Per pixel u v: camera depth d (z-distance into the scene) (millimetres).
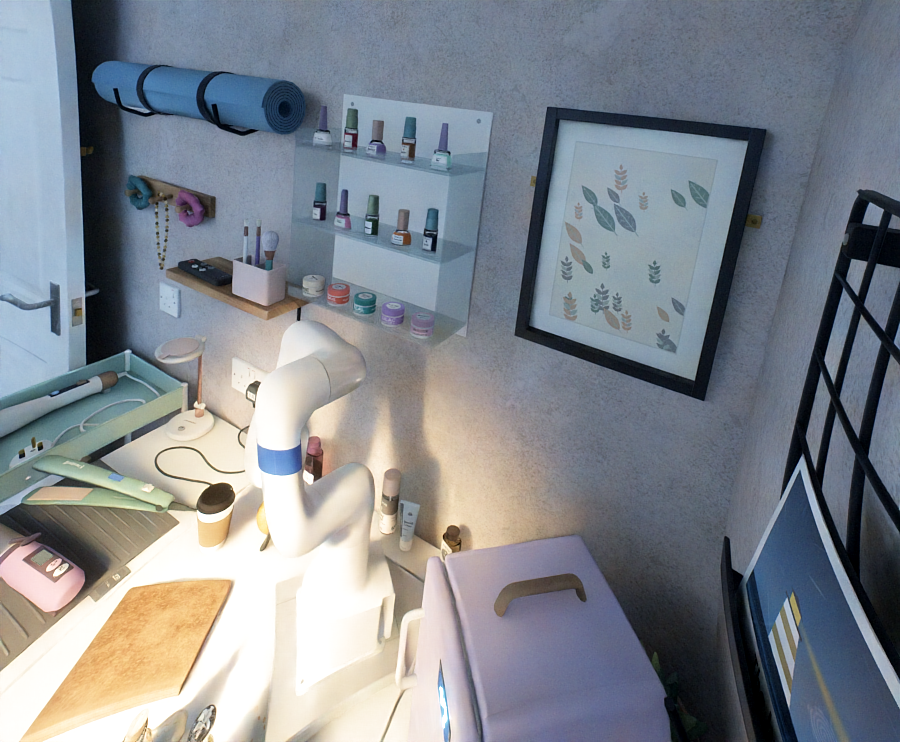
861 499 232
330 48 1052
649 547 842
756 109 695
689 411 785
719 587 792
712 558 797
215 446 1257
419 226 991
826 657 234
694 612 822
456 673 603
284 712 789
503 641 635
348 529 810
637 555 854
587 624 667
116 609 905
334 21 1039
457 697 589
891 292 282
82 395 1345
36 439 1239
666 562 832
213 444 1263
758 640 284
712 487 782
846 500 304
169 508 1057
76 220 1353
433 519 1064
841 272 303
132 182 1382
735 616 292
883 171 345
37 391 1337
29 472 1119
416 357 1037
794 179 683
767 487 510
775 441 508
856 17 625
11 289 1537
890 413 260
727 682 739
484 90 891
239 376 1318
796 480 287
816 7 651
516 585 667
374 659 836
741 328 736
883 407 268
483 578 704
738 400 749
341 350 812
